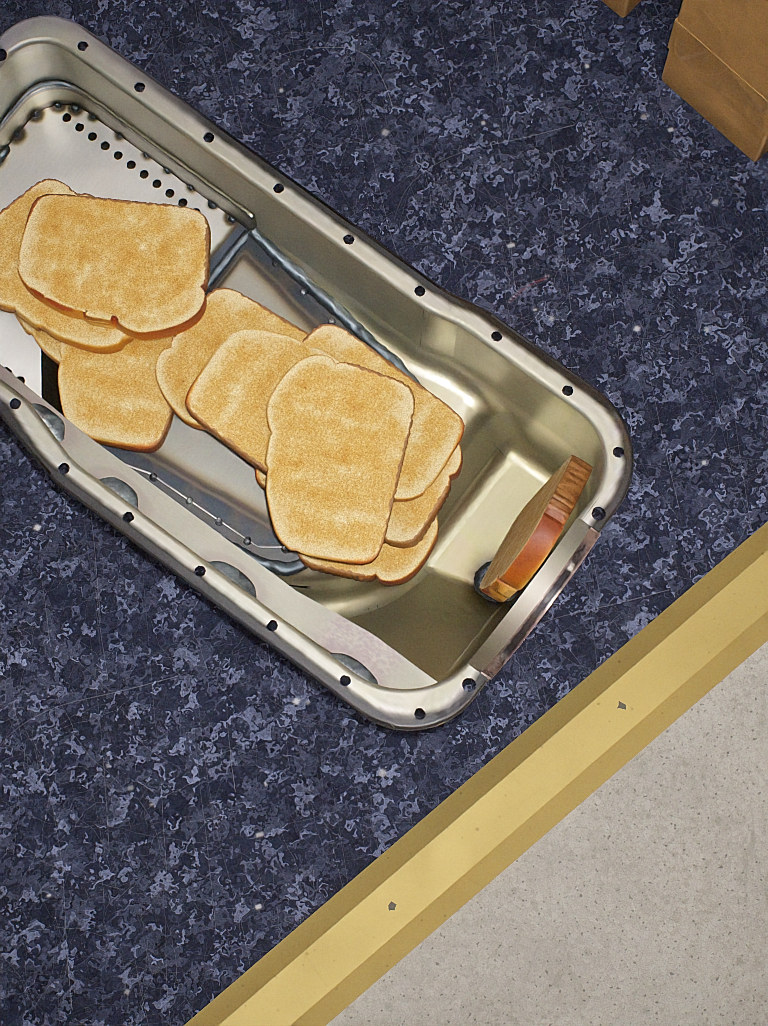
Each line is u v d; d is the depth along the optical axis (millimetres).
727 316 1764
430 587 1669
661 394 1754
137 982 1675
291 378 1548
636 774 1701
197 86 1800
